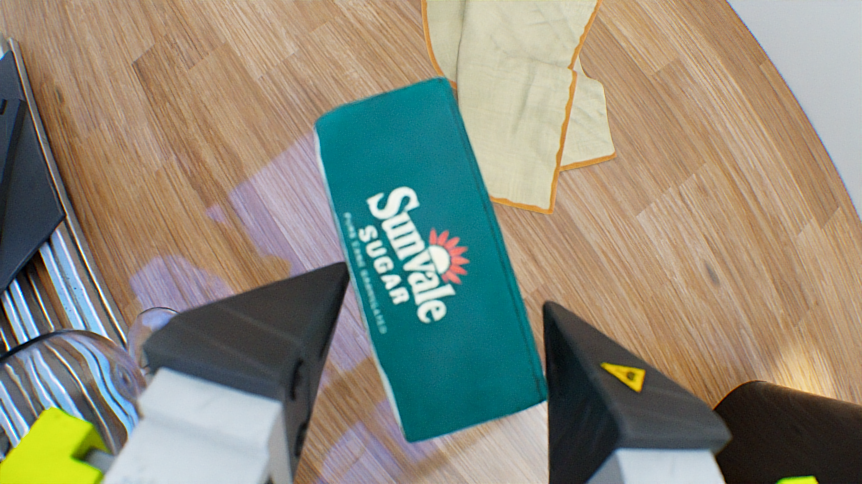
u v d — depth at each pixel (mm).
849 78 222
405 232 99
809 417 186
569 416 84
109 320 258
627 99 281
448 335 98
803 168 280
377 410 270
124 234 274
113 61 280
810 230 278
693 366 272
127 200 275
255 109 279
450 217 99
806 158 281
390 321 98
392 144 100
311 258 274
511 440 270
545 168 275
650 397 72
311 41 281
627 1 285
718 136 280
